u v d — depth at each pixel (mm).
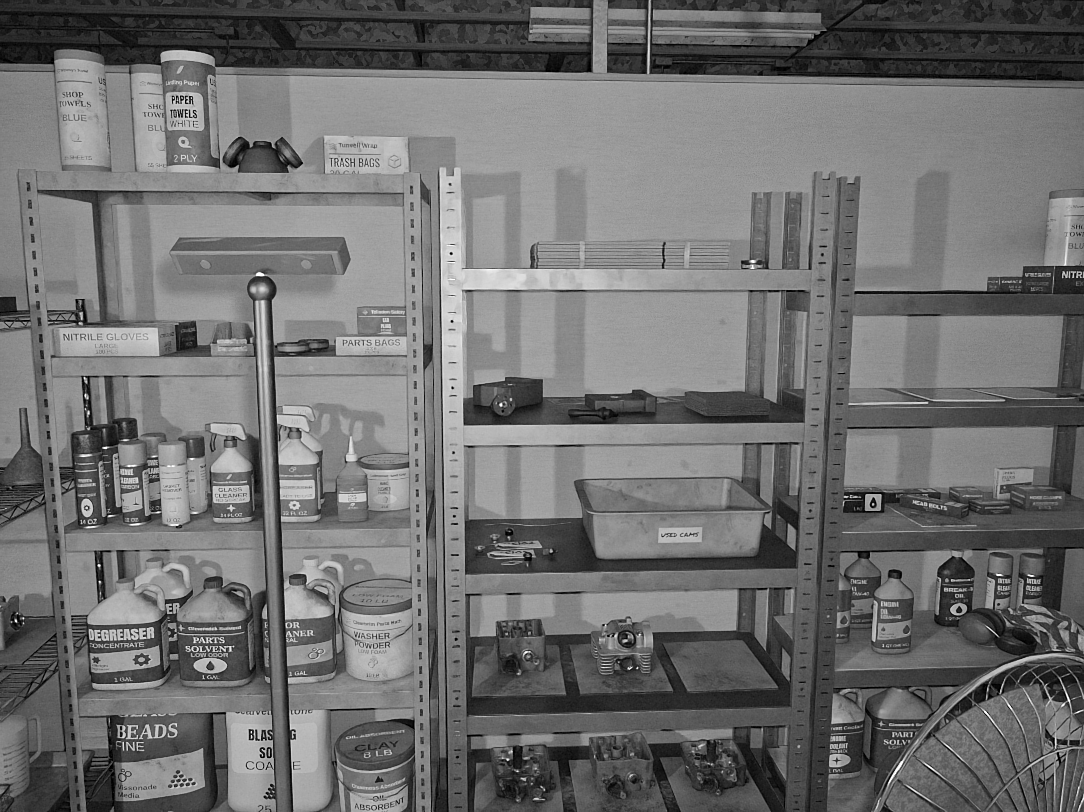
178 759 2339
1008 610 2548
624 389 2547
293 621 2213
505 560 2177
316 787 2380
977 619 2413
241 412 2489
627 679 2309
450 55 5783
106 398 2407
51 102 2339
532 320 2502
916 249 2540
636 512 2136
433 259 2460
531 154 2435
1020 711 824
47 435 2052
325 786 2395
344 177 2011
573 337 2516
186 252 835
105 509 2166
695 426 2055
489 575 2077
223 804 2437
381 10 4570
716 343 2544
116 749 2332
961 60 5399
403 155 2209
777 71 5648
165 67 2019
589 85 2418
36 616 2498
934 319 2574
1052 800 901
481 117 2412
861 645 2421
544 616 2633
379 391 2504
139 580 2357
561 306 2501
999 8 4762
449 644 2093
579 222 2470
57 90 2024
